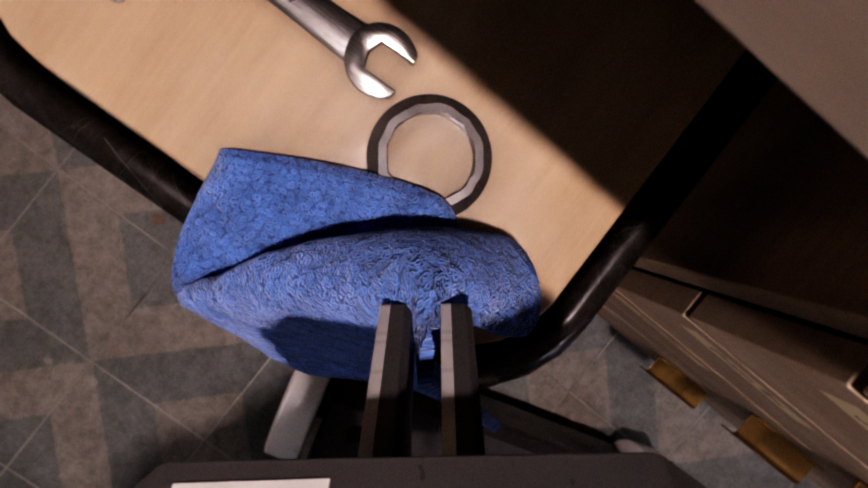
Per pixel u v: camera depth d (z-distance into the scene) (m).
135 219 0.889
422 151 0.260
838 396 0.222
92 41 0.245
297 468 0.101
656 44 0.264
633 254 0.275
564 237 0.269
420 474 0.099
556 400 0.970
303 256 0.196
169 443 0.926
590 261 0.278
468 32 0.257
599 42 0.262
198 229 0.247
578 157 0.266
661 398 0.984
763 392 0.351
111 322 0.901
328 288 0.186
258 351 0.923
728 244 0.284
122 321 0.902
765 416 0.464
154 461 0.927
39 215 0.878
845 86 0.053
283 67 0.252
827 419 0.282
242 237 0.248
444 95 0.259
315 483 0.098
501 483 0.098
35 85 0.247
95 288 0.894
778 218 0.264
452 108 0.248
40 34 0.243
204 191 0.244
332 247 0.191
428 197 0.243
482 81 0.259
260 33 0.250
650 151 0.269
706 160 0.273
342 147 0.257
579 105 0.264
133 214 0.888
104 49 0.246
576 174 0.267
